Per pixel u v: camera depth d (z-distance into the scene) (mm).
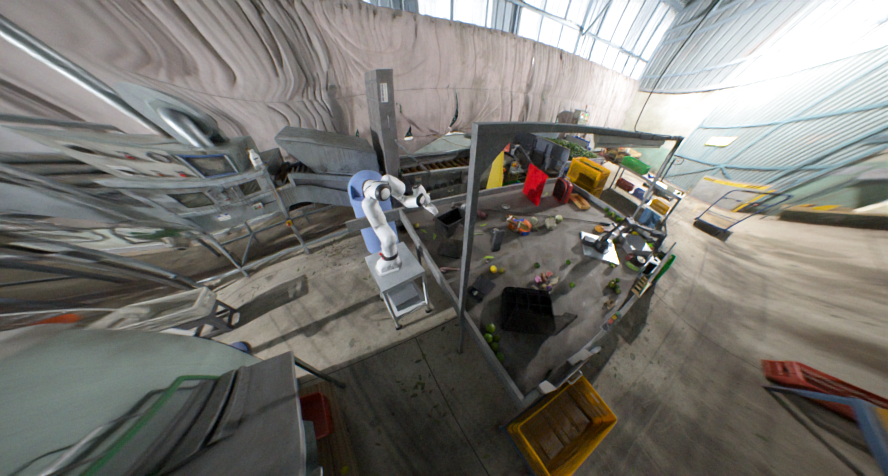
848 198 4023
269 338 1720
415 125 3549
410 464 1171
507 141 594
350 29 2098
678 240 3334
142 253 2416
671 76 5029
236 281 2161
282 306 2006
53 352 580
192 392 715
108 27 1614
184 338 744
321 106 2565
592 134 791
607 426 1014
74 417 574
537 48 3440
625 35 4295
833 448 1372
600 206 2502
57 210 1345
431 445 1284
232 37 1753
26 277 2109
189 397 667
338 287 2263
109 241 2347
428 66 2917
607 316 1350
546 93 4323
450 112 3658
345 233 2711
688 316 2084
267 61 1894
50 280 1887
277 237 2828
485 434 1357
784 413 1458
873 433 1253
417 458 1207
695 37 4671
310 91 2333
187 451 612
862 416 1310
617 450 1207
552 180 2825
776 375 1598
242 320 1801
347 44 2182
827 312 2243
